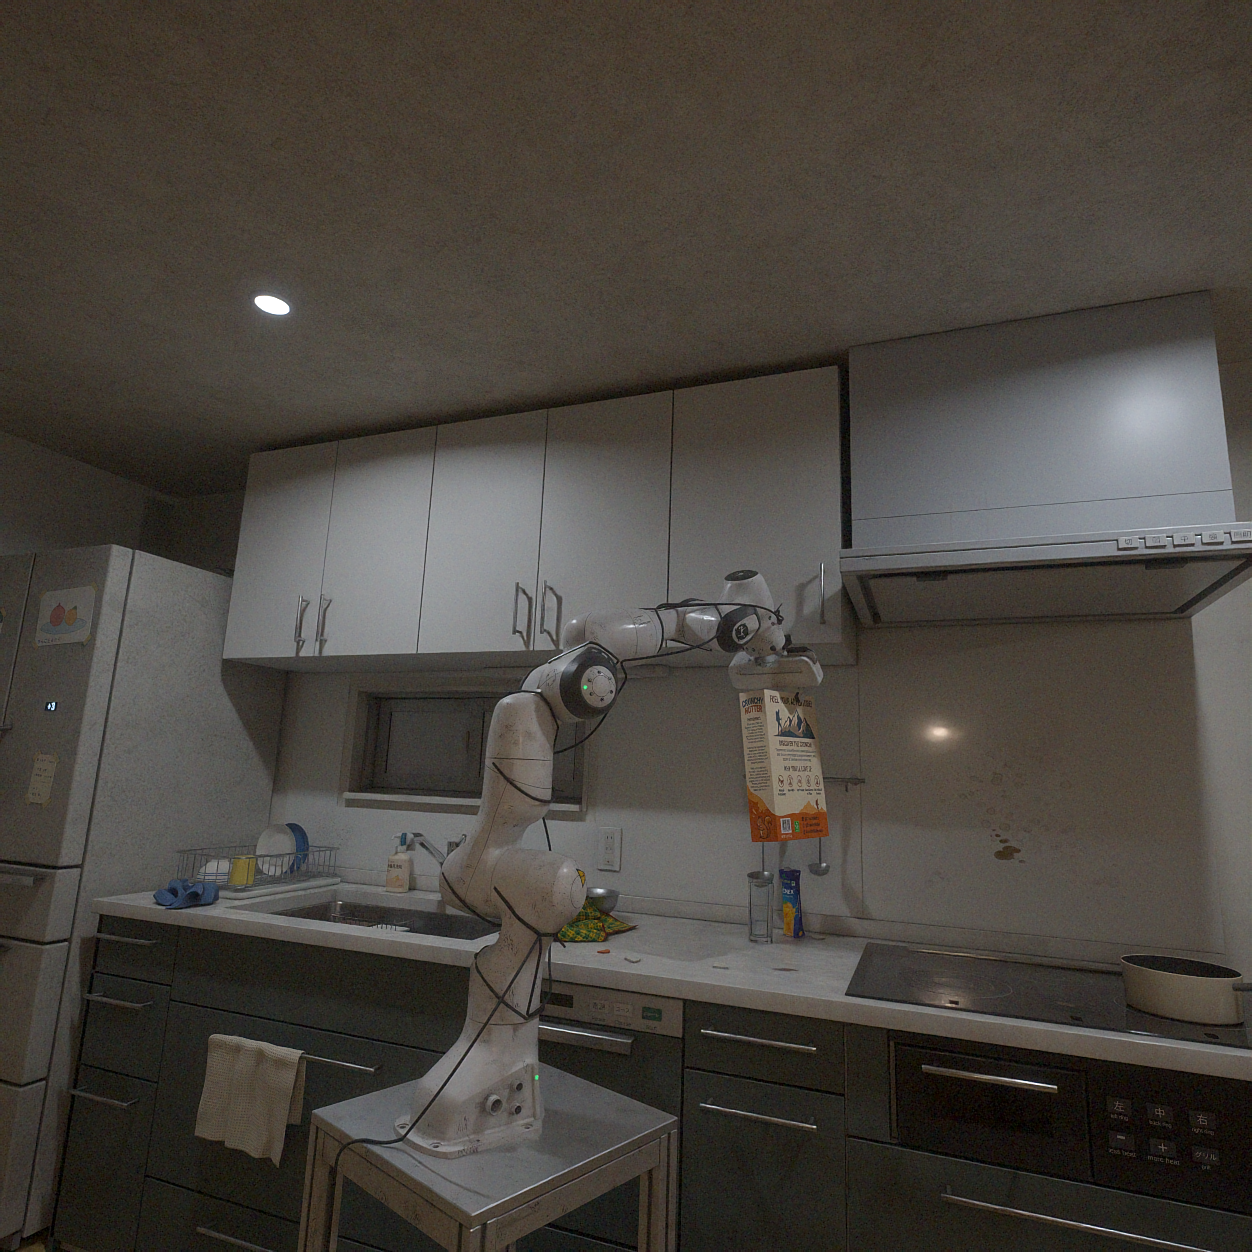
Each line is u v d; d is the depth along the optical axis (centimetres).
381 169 140.8
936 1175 130.2
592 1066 154.4
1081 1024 128.0
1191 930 173.8
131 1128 192.6
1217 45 111.6
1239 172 134.0
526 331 190.7
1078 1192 123.0
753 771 159.1
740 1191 140.5
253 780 265.8
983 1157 128.3
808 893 204.4
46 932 203.0
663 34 113.2
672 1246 114.8
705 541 196.6
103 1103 197.3
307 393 226.9
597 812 229.9
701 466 200.9
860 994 141.0
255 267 170.1
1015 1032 127.9
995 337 179.0
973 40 112.3
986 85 119.4
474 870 120.8
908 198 142.9
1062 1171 124.2
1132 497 162.6
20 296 184.3
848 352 194.4
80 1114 199.3
